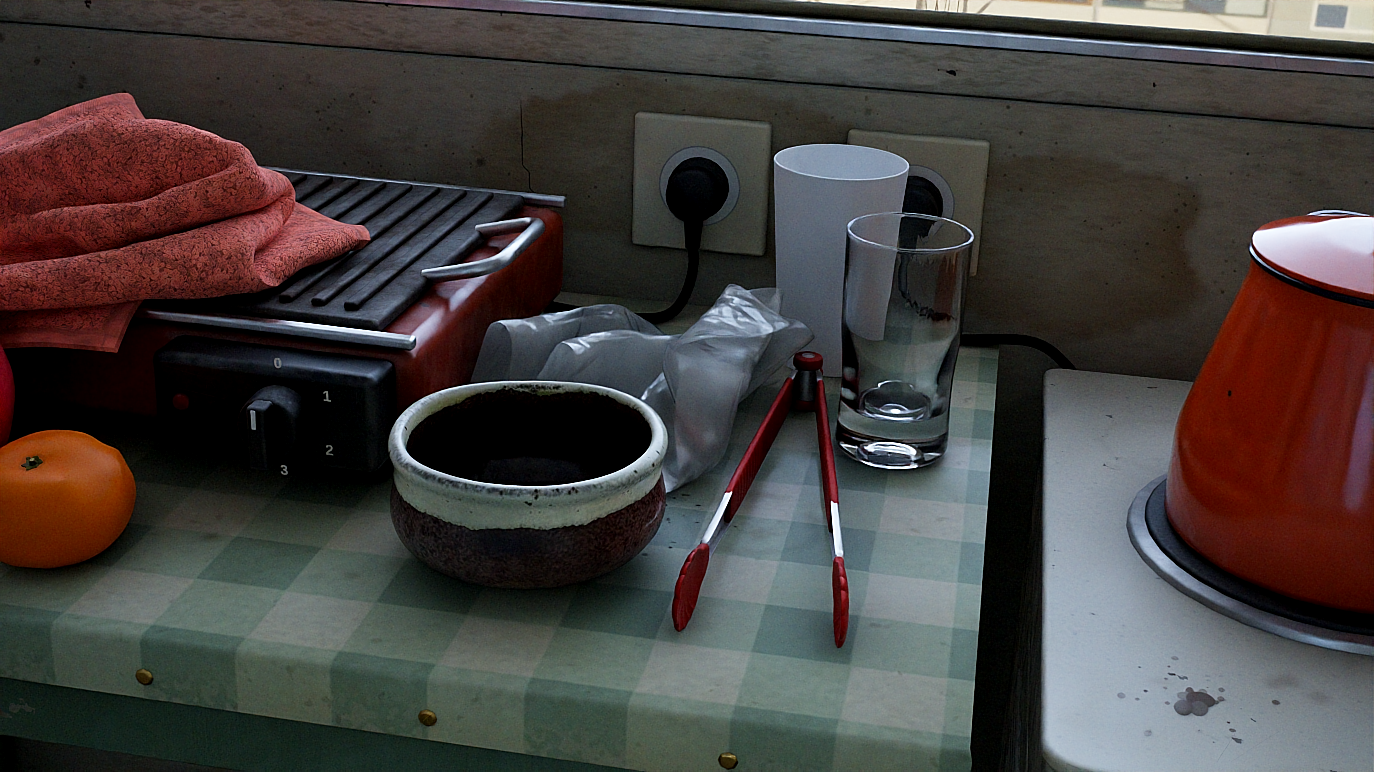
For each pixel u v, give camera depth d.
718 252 1.071
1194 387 0.800
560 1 1.088
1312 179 0.986
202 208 0.801
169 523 0.777
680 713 0.653
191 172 0.813
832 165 0.990
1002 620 1.129
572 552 0.697
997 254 1.038
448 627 0.703
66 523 0.713
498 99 1.061
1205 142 0.990
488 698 0.665
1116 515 0.839
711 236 1.058
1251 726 0.671
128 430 0.869
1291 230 0.771
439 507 0.695
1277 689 0.697
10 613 0.699
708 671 0.679
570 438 0.793
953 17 1.054
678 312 1.047
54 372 0.830
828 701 0.662
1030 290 1.042
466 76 1.059
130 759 1.313
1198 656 0.718
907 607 0.732
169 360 0.782
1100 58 0.992
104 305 0.802
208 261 0.795
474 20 1.053
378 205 0.953
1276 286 0.743
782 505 0.818
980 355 1.012
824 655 0.694
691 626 0.711
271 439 0.760
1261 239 0.768
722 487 0.834
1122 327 1.040
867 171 0.986
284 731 0.741
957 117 1.012
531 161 1.072
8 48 1.110
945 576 0.759
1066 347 1.051
